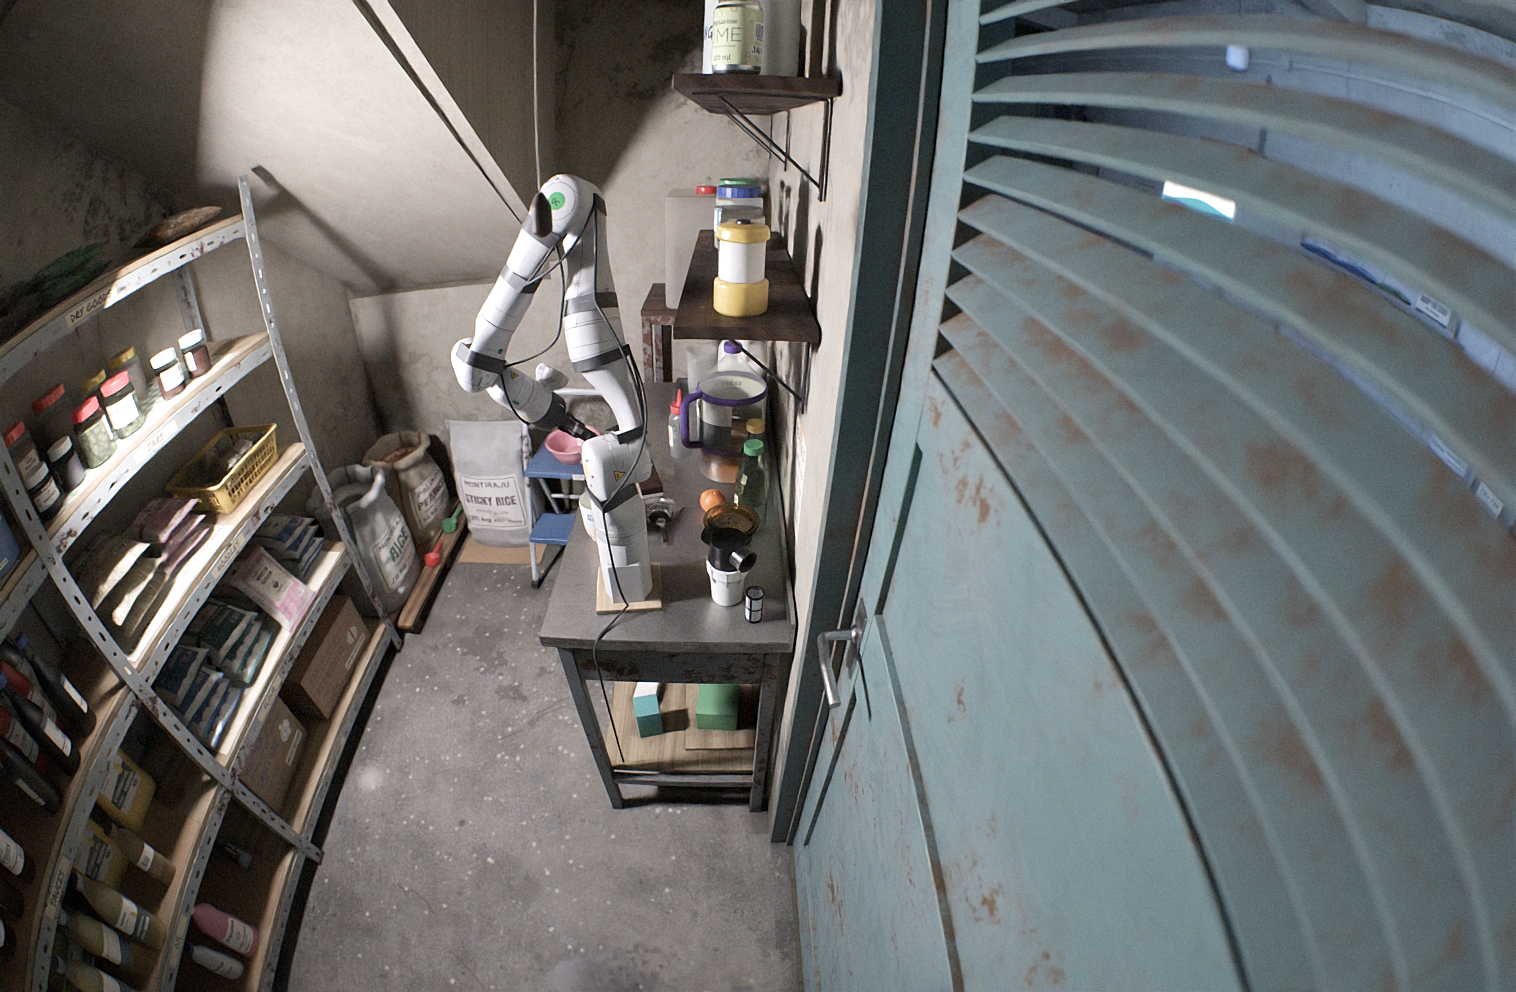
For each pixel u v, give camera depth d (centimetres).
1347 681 11.8
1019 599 35.6
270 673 113.4
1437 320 101.0
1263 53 163.3
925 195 50.2
